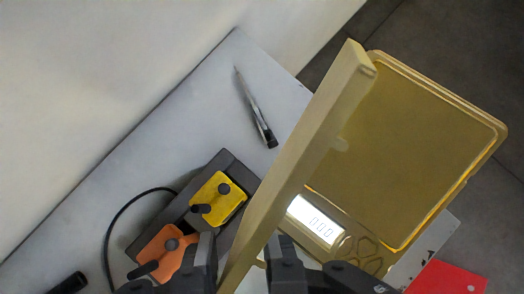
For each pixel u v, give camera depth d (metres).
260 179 0.574
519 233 1.358
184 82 0.592
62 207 0.566
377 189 0.207
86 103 0.430
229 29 0.600
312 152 0.142
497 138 0.178
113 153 0.577
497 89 1.425
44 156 0.441
